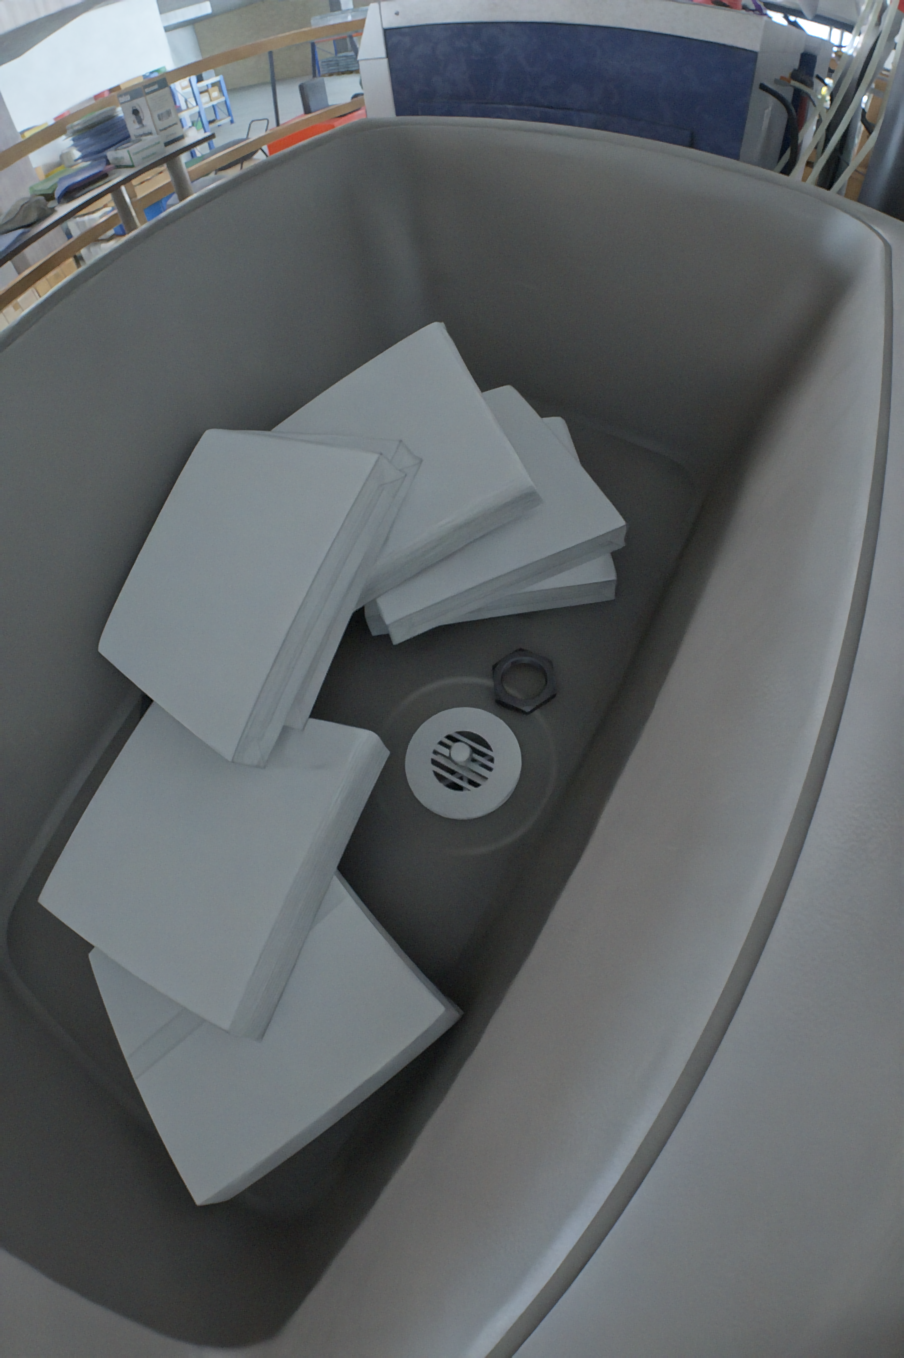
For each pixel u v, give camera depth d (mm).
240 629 270
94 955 273
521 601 374
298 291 364
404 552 311
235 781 289
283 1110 204
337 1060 216
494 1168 113
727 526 297
